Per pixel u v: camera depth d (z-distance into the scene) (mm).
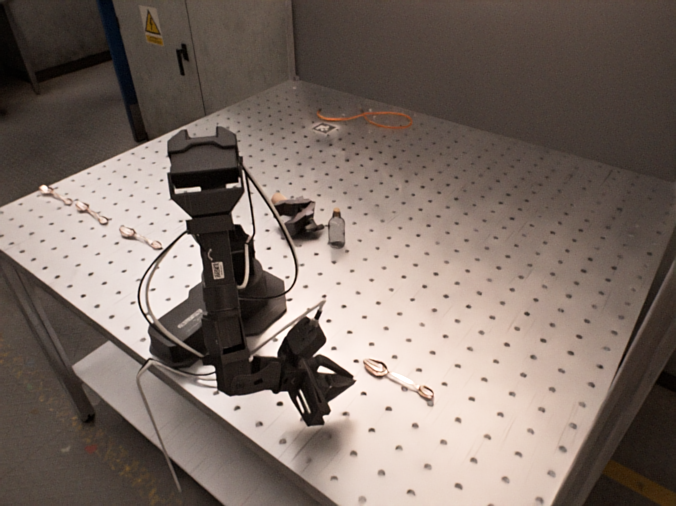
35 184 3147
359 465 794
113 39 3156
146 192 1429
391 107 1873
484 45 1571
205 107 2690
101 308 1071
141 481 1665
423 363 949
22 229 1297
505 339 993
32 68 4181
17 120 3893
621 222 1293
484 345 981
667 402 1877
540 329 1012
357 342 991
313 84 2061
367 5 1744
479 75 1628
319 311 723
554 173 1488
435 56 1686
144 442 1774
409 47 1727
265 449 817
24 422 1840
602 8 1336
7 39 4336
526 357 957
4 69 4683
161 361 956
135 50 2808
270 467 1451
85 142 3589
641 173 1480
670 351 311
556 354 962
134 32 2733
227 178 723
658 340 318
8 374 2009
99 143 3574
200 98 2677
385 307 1065
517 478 775
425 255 1198
